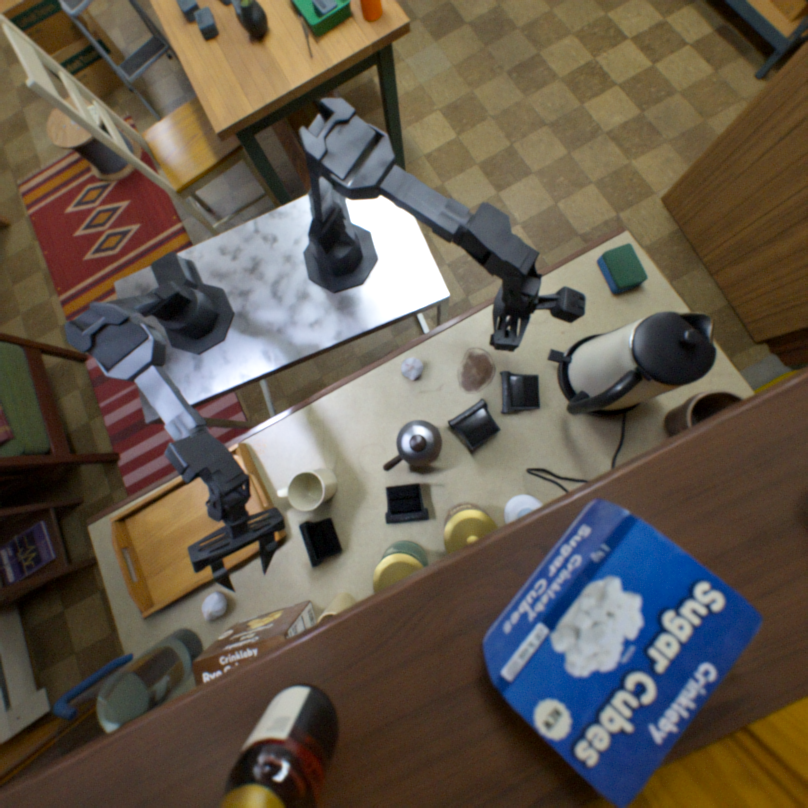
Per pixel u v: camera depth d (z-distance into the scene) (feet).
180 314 2.643
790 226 3.941
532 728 0.872
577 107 5.847
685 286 5.125
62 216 6.864
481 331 2.397
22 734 4.957
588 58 5.979
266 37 3.798
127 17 7.613
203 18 3.797
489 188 5.800
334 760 0.916
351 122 1.457
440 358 2.402
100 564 2.464
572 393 2.206
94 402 6.072
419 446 1.647
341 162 1.458
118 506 2.520
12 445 4.525
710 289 5.072
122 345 1.691
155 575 2.369
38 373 5.252
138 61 6.222
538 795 0.847
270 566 2.309
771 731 0.794
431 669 0.923
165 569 2.367
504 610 0.920
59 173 7.068
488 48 6.275
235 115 3.668
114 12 7.694
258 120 3.970
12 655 5.117
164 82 7.146
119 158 6.645
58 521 5.774
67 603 5.512
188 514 2.413
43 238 6.830
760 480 0.900
